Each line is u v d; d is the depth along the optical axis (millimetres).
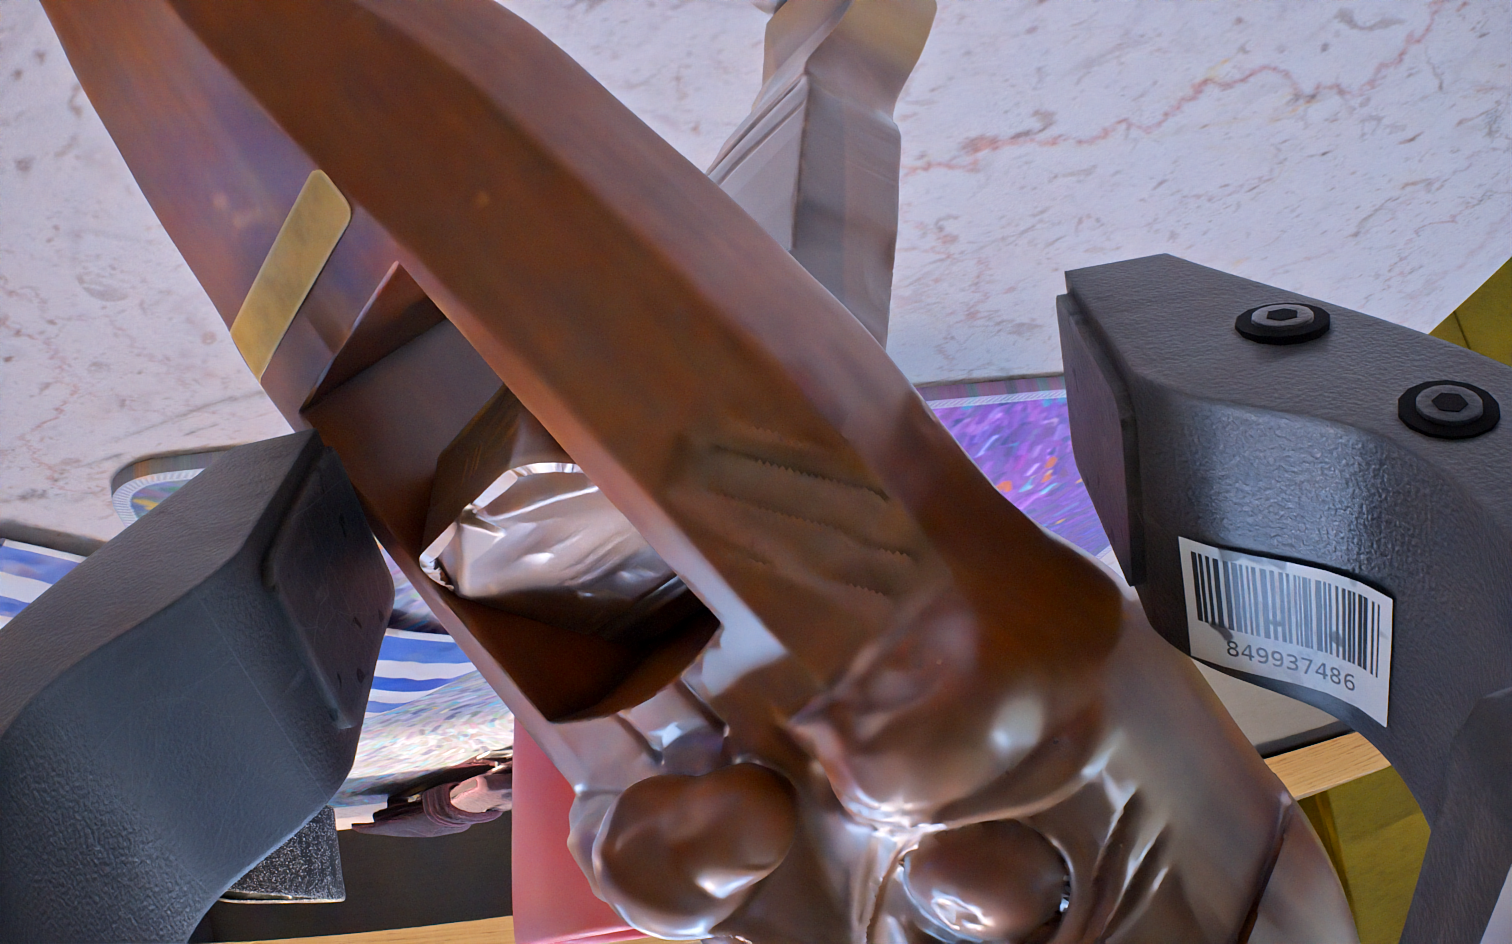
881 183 123
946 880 87
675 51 166
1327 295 281
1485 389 68
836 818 90
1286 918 89
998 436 312
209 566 84
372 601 104
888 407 90
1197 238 243
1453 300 299
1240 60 189
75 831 74
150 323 195
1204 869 88
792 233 114
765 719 90
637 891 87
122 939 76
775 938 93
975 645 84
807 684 87
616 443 85
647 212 87
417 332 113
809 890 93
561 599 108
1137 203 226
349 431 107
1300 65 192
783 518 87
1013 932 88
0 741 68
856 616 86
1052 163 209
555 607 109
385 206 87
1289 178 227
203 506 93
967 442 311
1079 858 85
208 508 93
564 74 91
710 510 86
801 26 154
